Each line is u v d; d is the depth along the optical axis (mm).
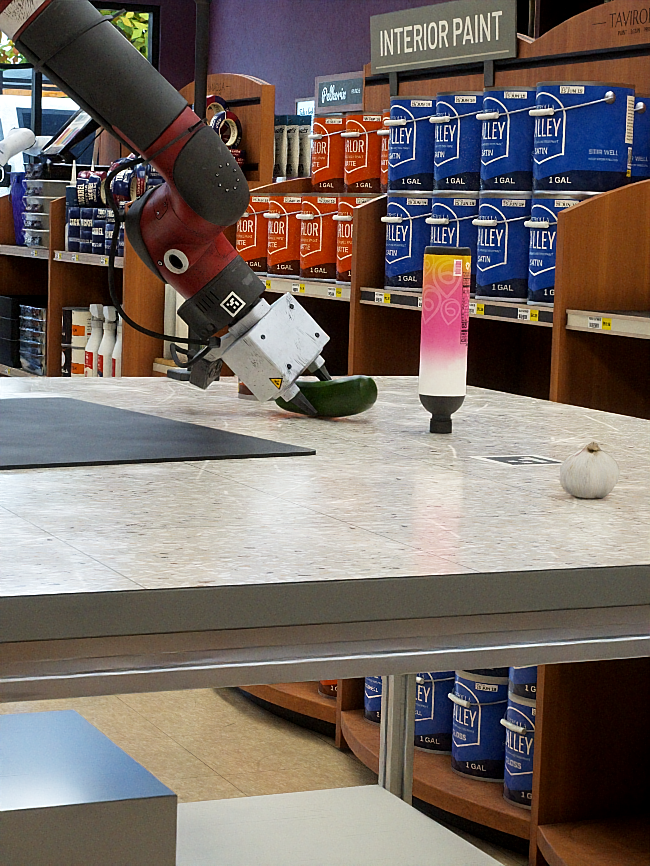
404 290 3901
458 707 3660
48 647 1246
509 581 1366
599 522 1603
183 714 4395
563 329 3287
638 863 3185
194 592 1272
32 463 1825
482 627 1373
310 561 1378
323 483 1784
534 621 1390
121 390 2639
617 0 3827
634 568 1407
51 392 2578
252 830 2833
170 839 2094
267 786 3862
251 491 1717
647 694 3436
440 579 1344
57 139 6832
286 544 1446
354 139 4523
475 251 3701
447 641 1374
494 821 3457
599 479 1726
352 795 3021
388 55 4735
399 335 4073
